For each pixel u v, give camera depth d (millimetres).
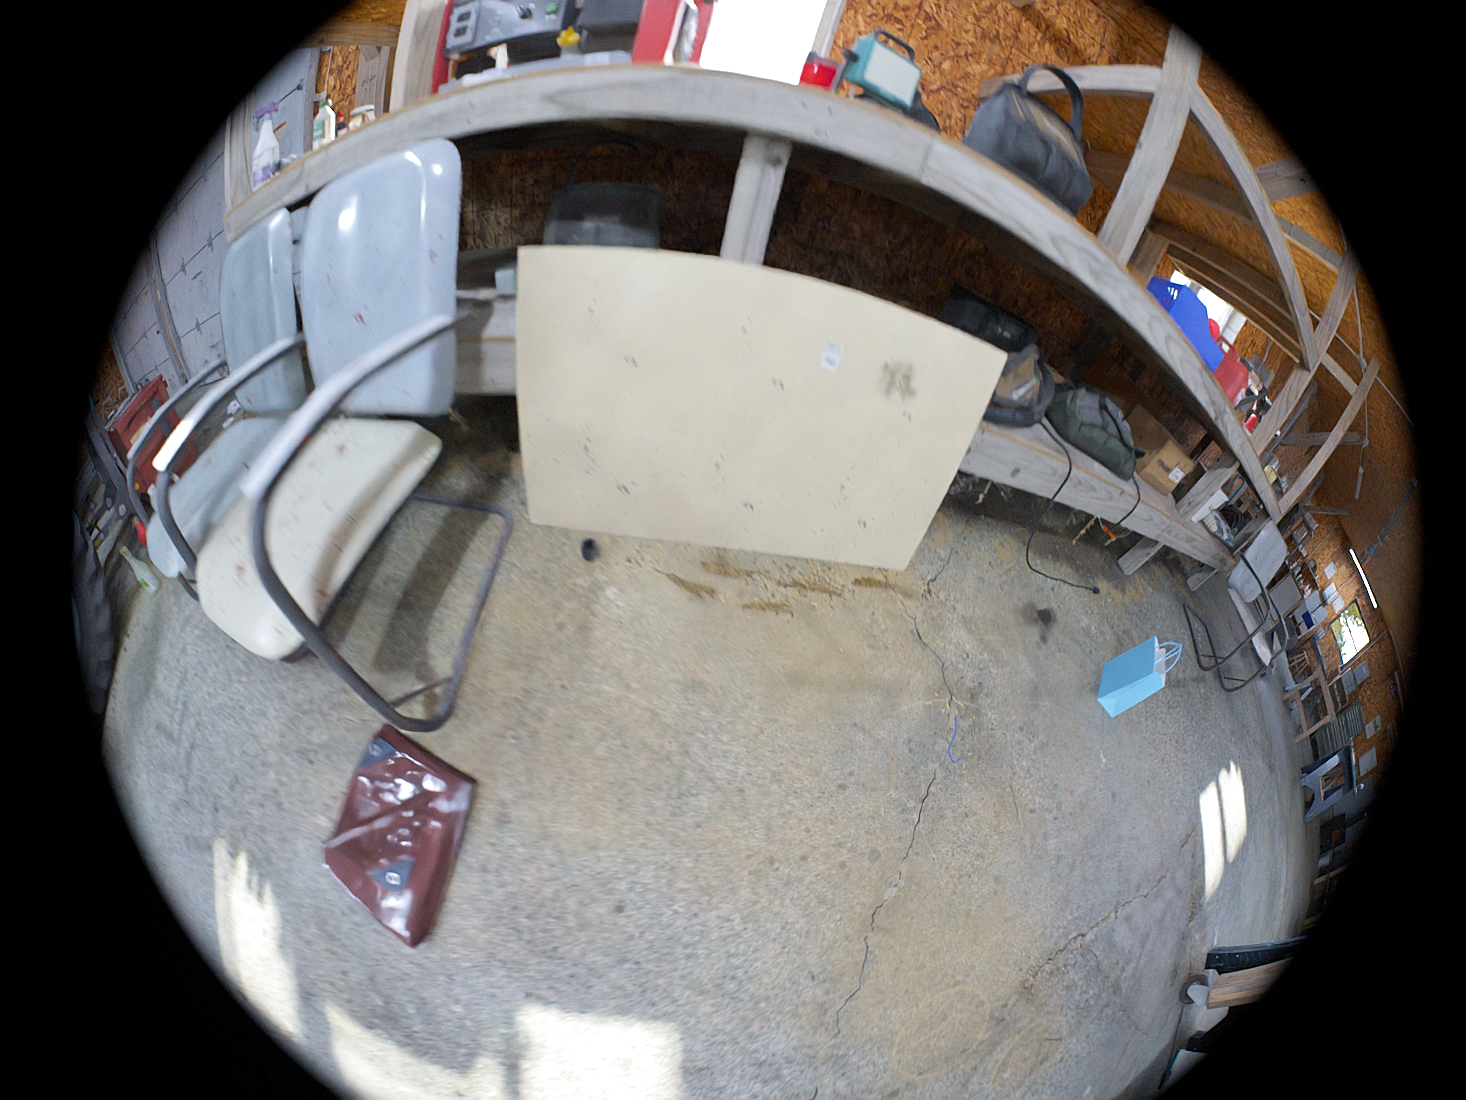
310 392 617
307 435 231
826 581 1022
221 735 291
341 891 292
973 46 446
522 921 423
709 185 1097
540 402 735
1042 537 1433
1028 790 749
